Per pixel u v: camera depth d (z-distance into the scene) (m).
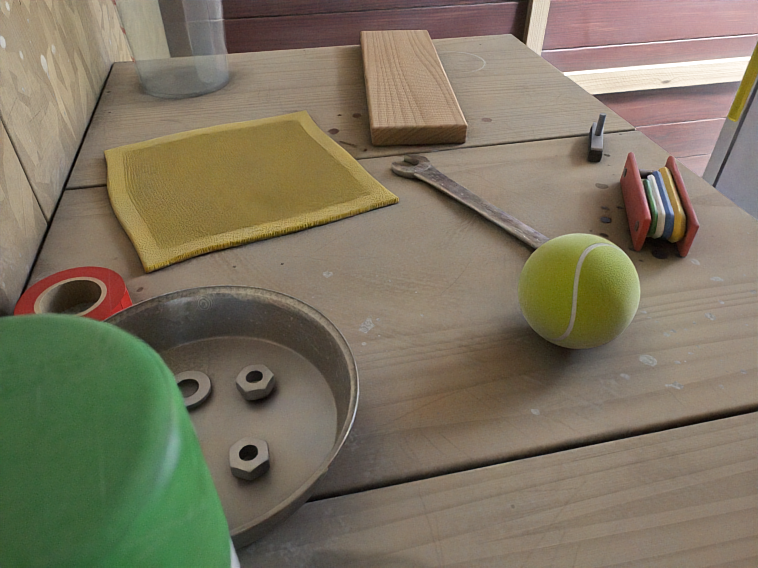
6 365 0.094
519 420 0.299
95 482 0.078
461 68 0.704
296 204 0.455
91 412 0.087
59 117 0.504
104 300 0.344
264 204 0.453
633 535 0.252
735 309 0.365
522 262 0.403
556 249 0.312
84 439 0.083
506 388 0.316
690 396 0.311
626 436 0.296
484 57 0.735
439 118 0.543
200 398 0.290
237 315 0.324
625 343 0.342
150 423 0.085
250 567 0.241
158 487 0.080
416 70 0.642
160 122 0.584
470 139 0.553
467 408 0.305
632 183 0.444
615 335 0.312
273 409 0.290
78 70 0.579
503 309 0.366
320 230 0.434
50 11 0.520
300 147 0.529
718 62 1.571
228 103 0.621
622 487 0.270
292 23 1.292
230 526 0.243
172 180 0.485
